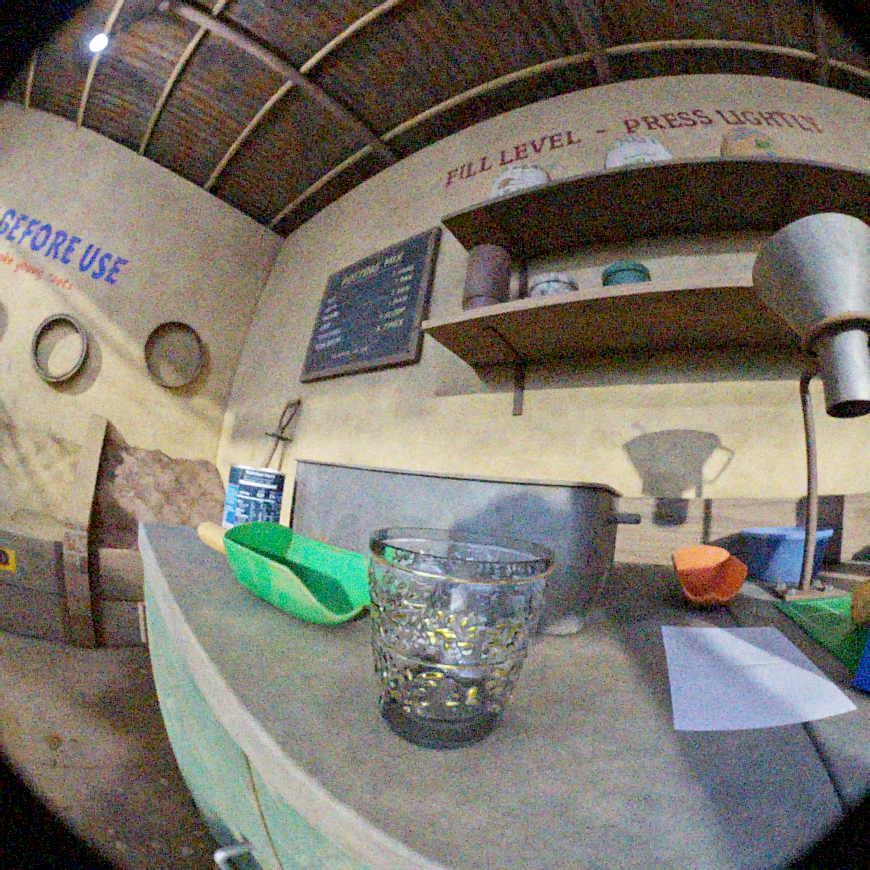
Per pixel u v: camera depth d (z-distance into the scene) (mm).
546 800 65
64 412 1031
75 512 670
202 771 137
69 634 494
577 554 250
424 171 1401
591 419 718
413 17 709
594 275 788
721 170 427
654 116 749
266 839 74
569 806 60
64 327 986
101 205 1002
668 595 338
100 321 1201
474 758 94
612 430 685
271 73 922
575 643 222
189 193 1551
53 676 282
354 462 1111
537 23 700
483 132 1246
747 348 537
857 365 149
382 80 1094
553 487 271
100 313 1192
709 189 492
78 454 1053
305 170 1731
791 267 197
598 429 704
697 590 338
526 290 888
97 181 904
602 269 778
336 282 1459
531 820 55
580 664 185
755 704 86
